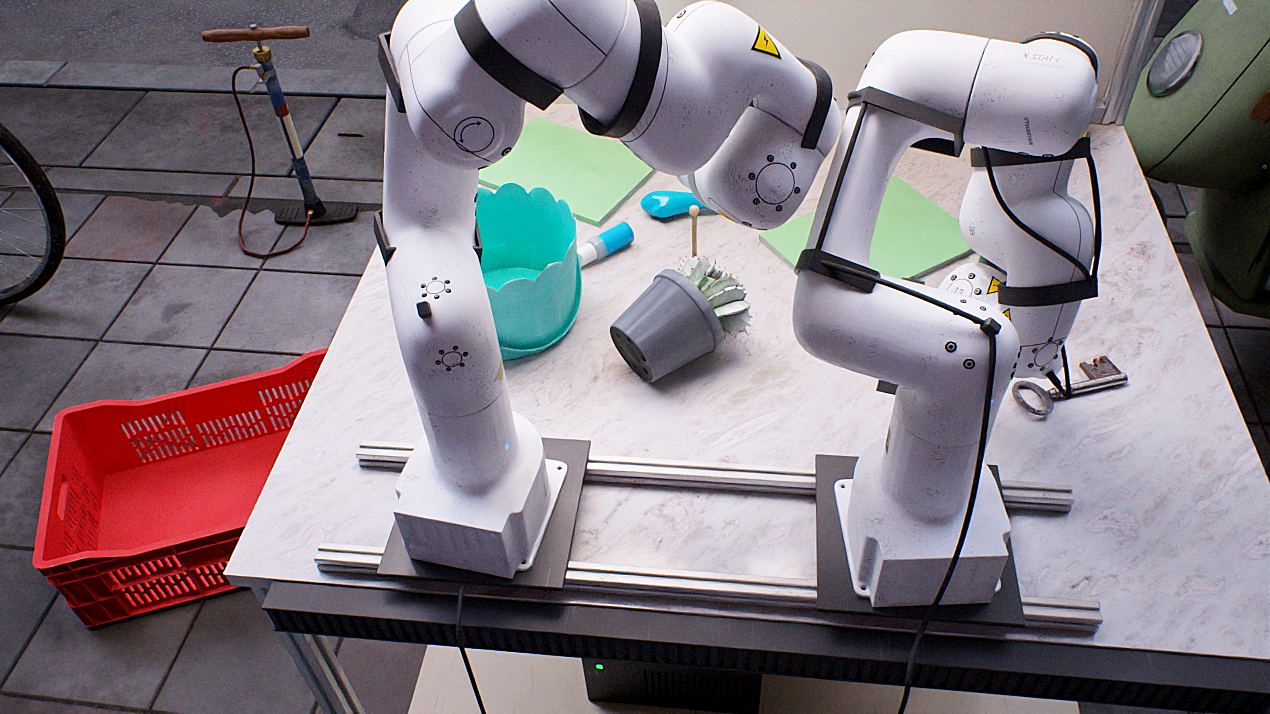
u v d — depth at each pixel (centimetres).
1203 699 86.7
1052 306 86.8
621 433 108.2
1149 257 123.9
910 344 74.5
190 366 242.0
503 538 88.4
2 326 255.9
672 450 106.1
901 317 74.9
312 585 96.9
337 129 314.6
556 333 117.6
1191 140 181.0
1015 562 94.4
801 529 98.2
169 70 346.1
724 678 142.5
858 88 79.8
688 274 113.8
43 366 244.8
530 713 151.6
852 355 77.0
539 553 94.7
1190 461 101.6
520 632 93.5
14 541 207.8
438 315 77.8
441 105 64.8
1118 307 118.0
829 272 76.6
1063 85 73.4
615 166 142.0
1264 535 95.1
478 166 68.8
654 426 108.6
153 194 295.1
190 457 219.2
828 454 104.7
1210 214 207.5
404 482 92.0
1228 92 174.3
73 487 199.0
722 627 91.5
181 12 378.6
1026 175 85.1
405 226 84.8
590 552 97.6
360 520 101.7
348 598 95.7
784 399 110.4
